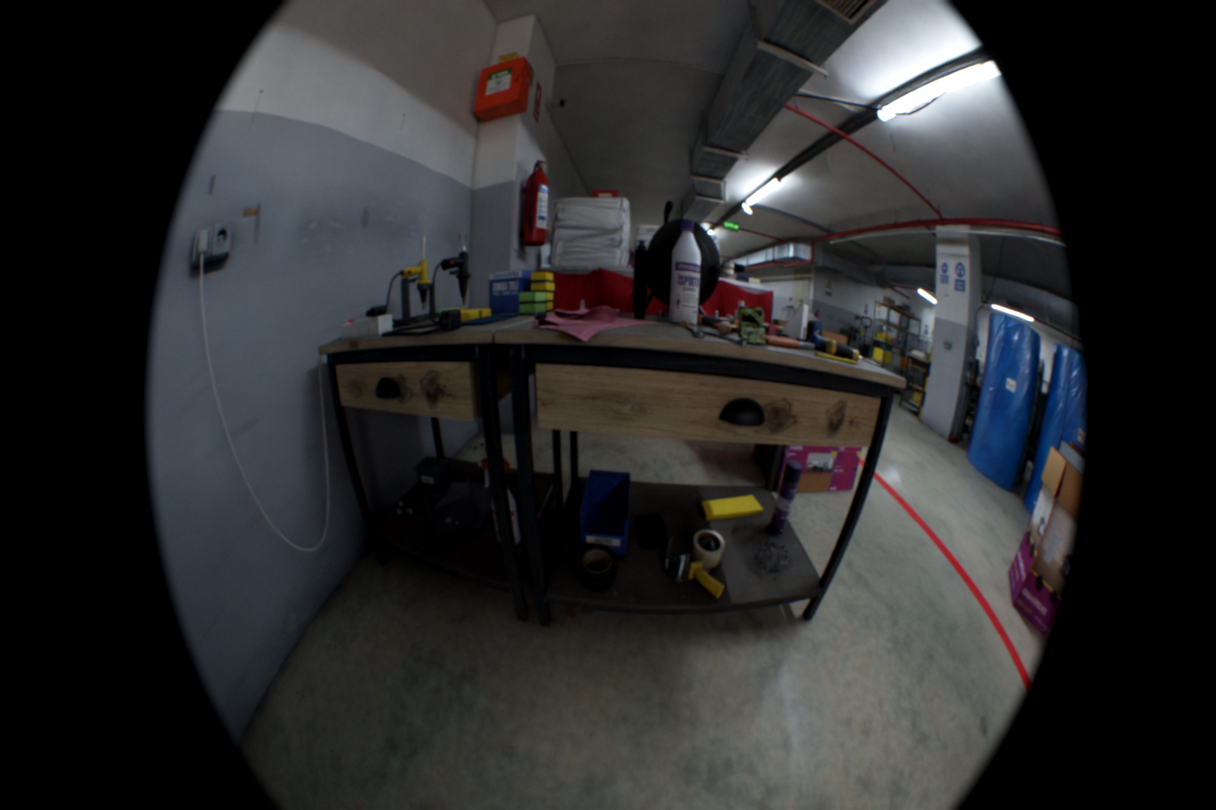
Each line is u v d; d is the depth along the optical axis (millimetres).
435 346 520
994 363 936
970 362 1548
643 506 1054
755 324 505
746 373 494
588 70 1703
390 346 502
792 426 517
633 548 864
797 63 824
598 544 824
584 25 1156
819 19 438
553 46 1355
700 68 1521
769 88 1194
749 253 9228
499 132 1295
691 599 689
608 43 1363
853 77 839
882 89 723
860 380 473
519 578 700
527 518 617
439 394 551
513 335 482
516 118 1267
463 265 884
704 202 4062
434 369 536
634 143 3116
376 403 574
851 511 582
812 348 544
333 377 565
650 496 1111
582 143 3145
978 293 1277
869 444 513
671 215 6410
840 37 460
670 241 763
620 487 1027
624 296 1900
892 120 929
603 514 999
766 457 1537
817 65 766
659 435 542
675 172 3913
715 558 771
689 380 508
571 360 511
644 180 4406
